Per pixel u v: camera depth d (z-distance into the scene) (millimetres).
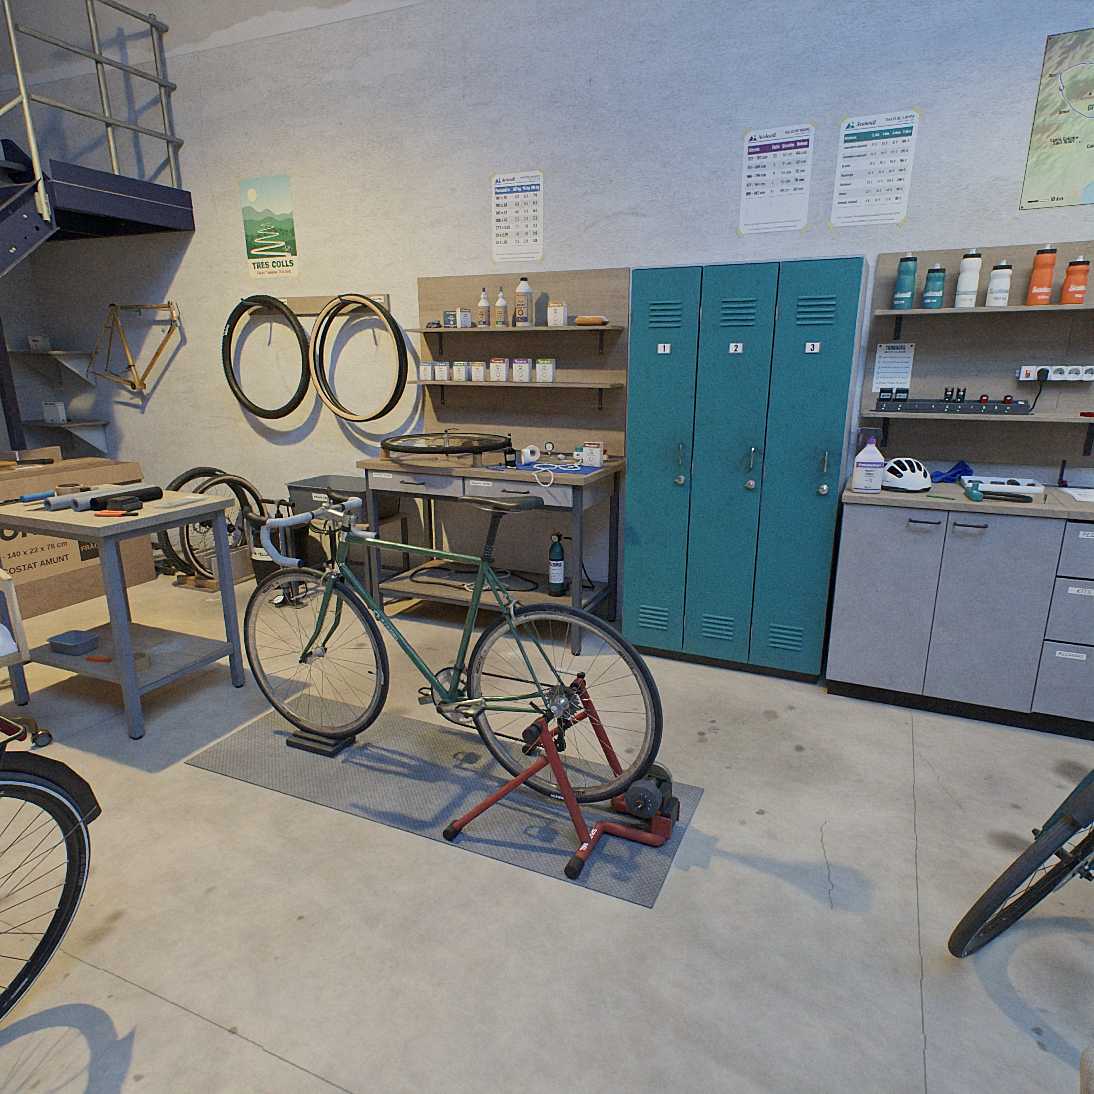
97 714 3097
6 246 3852
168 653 3154
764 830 2337
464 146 3905
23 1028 1679
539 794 2516
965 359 3187
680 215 3540
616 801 2413
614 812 2418
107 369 5450
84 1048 1629
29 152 5236
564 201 3755
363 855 2225
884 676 3086
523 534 4323
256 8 4222
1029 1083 1551
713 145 3409
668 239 3589
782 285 2973
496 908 2013
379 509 4338
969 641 2919
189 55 4487
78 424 5364
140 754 2789
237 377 4949
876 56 3080
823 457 3064
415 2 3832
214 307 4884
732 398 3159
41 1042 1645
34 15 4912
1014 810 2447
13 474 4253
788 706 3147
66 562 4362
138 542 4768
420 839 2295
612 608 4096
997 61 2926
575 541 3511
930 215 3131
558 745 2432
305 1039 1640
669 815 2225
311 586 4760
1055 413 3078
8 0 3732
